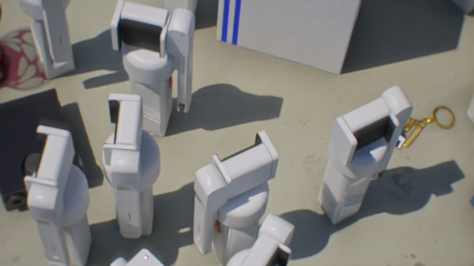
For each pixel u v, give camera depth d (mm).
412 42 1499
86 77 1454
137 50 1250
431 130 1449
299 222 1391
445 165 1431
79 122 1429
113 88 1450
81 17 1488
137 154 1137
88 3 1497
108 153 1157
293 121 1444
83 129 1425
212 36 1487
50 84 1448
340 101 1459
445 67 1487
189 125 1435
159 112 1364
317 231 1388
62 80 1451
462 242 1391
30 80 1448
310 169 1420
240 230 1255
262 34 1438
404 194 1413
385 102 1179
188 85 1309
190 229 1380
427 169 1428
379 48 1492
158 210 1388
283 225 1115
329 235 1386
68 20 1486
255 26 1426
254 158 1140
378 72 1478
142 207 1284
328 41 1408
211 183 1128
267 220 1116
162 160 1414
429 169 1428
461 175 1427
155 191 1398
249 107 1449
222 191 1139
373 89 1468
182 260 1364
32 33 1399
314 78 1470
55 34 1309
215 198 1147
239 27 1440
